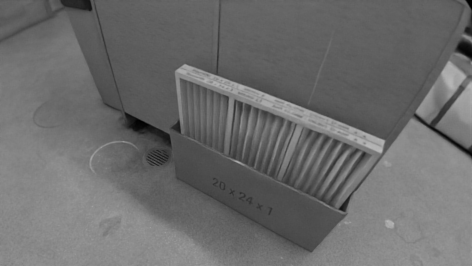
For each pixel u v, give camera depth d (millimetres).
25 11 2121
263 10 584
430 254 915
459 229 984
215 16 656
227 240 948
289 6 546
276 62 656
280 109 656
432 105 1369
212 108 805
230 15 636
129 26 851
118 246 918
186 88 809
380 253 923
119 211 1011
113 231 955
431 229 987
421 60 468
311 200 731
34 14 2209
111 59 1030
